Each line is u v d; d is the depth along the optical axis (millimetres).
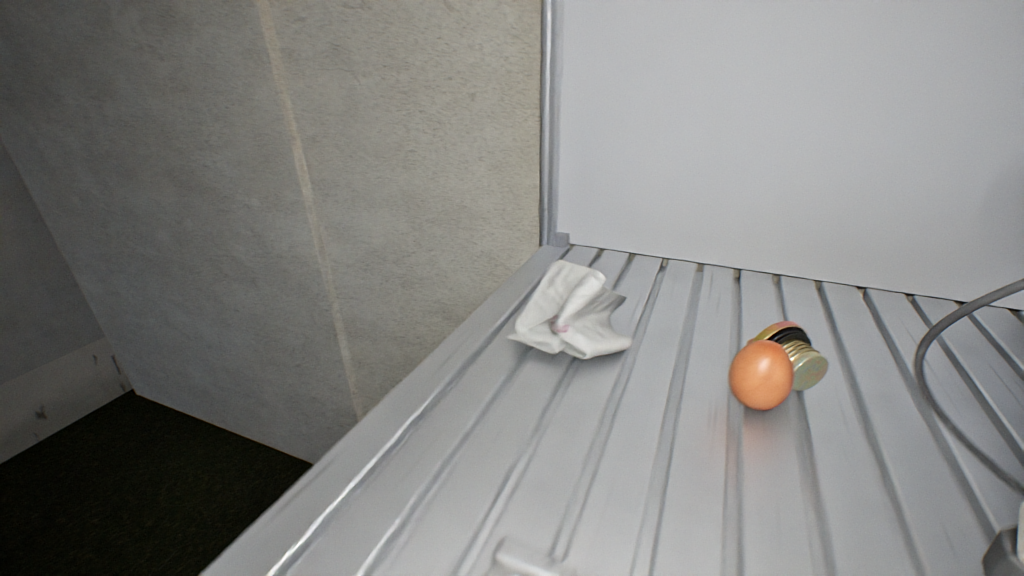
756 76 478
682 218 574
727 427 328
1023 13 381
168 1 783
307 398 1179
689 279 546
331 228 899
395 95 713
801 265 539
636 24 503
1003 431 328
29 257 1335
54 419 1453
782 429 325
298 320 1044
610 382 375
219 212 983
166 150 961
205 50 799
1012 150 420
